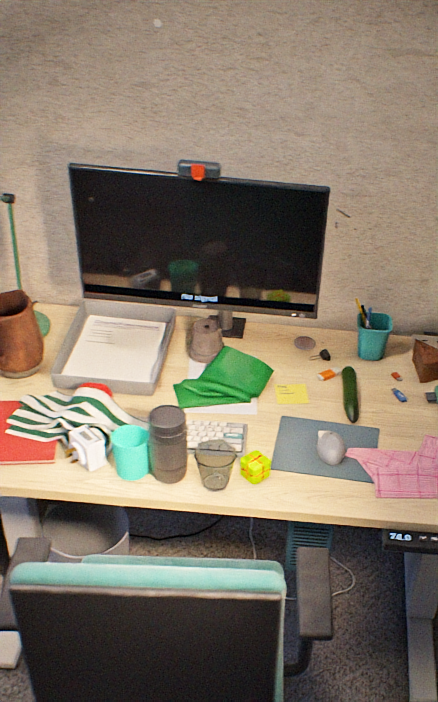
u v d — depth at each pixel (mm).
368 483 1911
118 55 1931
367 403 2122
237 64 1931
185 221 1875
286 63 1924
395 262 2234
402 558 2749
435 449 2000
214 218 1867
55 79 1973
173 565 2014
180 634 1387
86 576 1338
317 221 1860
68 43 1920
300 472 1917
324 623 1689
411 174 2078
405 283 2273
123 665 1440
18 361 2046
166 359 2196
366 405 2116
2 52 1939
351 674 2415
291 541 2087
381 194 2115
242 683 1481
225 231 1886
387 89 1950
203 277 1964
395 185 2098
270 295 1986
